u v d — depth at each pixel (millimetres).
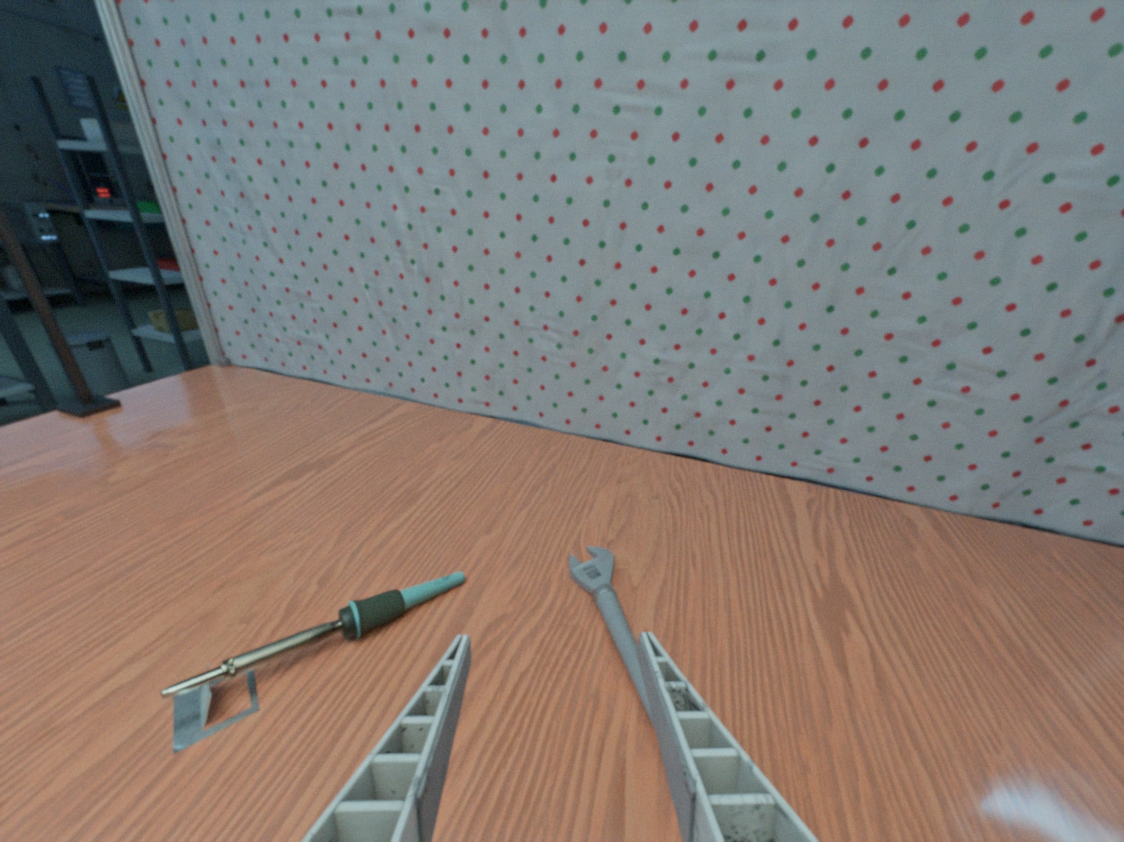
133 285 5115
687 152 563
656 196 597
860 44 475
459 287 740
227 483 597
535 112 600
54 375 2783
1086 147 455
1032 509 626
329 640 399
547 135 606
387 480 629
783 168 543
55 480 578
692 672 394
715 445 728
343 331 855
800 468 704
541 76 579
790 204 555
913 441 631
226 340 961
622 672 390
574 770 319
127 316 2752
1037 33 436
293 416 786
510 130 620
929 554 562
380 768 109
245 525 526
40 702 336
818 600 480
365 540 517
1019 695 395
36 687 345
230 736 324
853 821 303
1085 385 544
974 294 538
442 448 720
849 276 572
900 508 652
